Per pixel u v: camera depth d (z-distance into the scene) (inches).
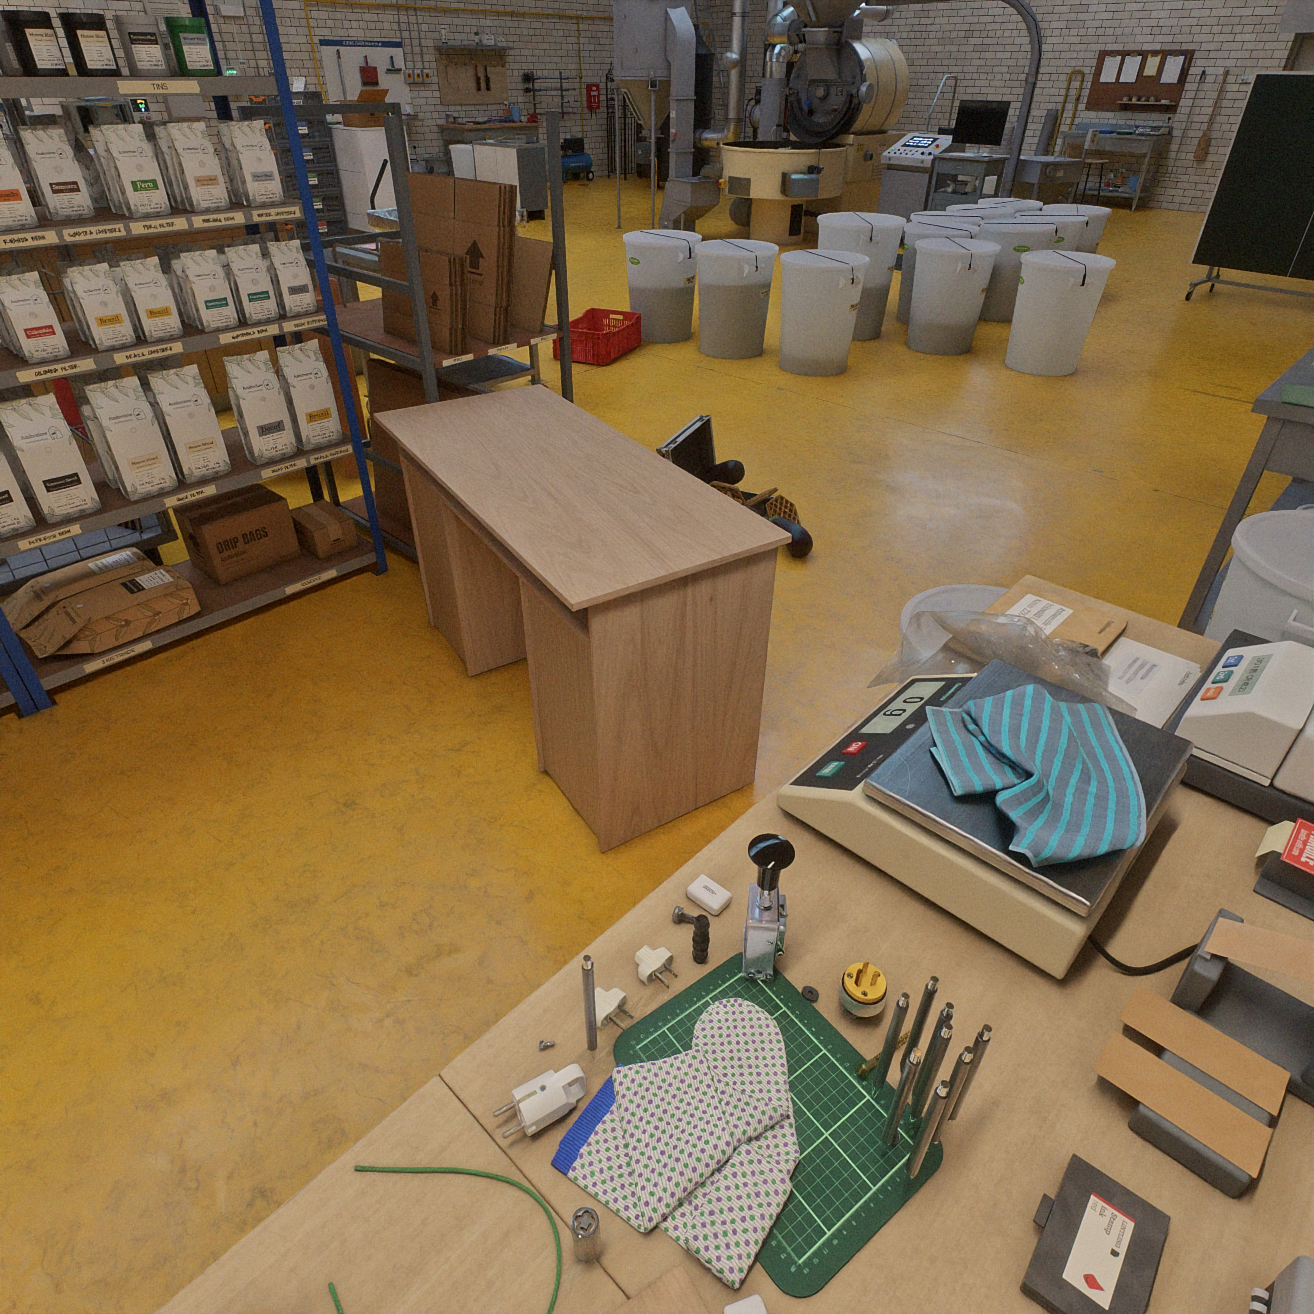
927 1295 23.11
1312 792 35.69
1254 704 36.28
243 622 115.58
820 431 178.02
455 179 104.91
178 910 76.14
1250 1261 23.82
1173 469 162.18
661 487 80.96
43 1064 64.34
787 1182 24.73
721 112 633.88
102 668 106.57
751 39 594.46
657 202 480.95
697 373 211.38
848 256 204.63
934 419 184.59
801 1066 28.27
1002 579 126.66
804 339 205.49
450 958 72.22
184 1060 64.67
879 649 111.15
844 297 199.23
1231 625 78.83
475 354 105.06
